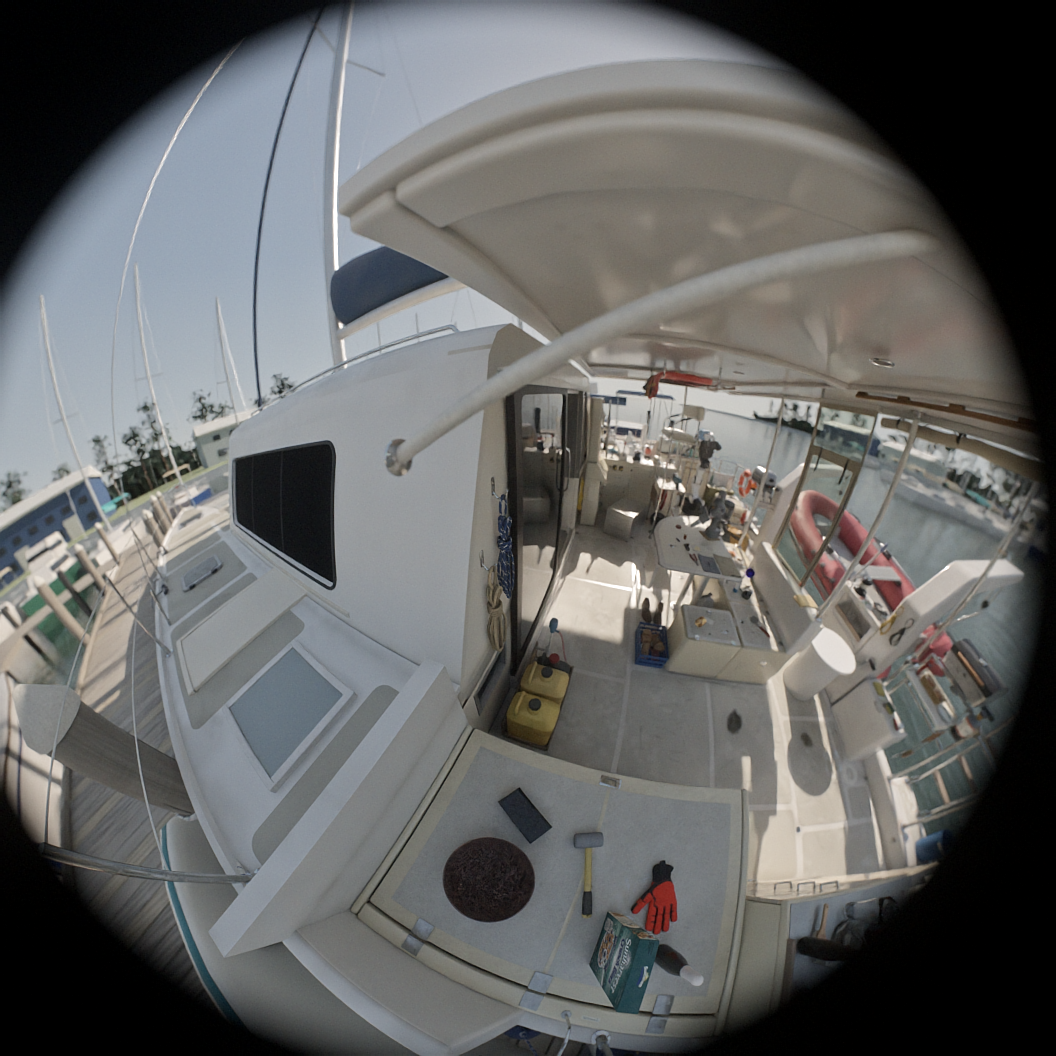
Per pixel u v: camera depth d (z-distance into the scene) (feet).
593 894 1.071
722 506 5.375
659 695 4.900
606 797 2.082
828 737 2.151
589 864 1.357
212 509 10.681
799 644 3.279
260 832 0.976
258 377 13.218
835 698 2.649
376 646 3.403
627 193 0.486
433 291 6.412
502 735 4.537
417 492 2.753
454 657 2.876
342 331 8.427
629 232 0.777
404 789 1.842
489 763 2.669
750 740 3.173
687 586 6.689
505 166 0.384
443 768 2.609
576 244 1.003
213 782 1.194
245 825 0.968
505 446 2.937
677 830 1.461
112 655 3.725
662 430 9.817
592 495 11.346
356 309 7.542
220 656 2.760
